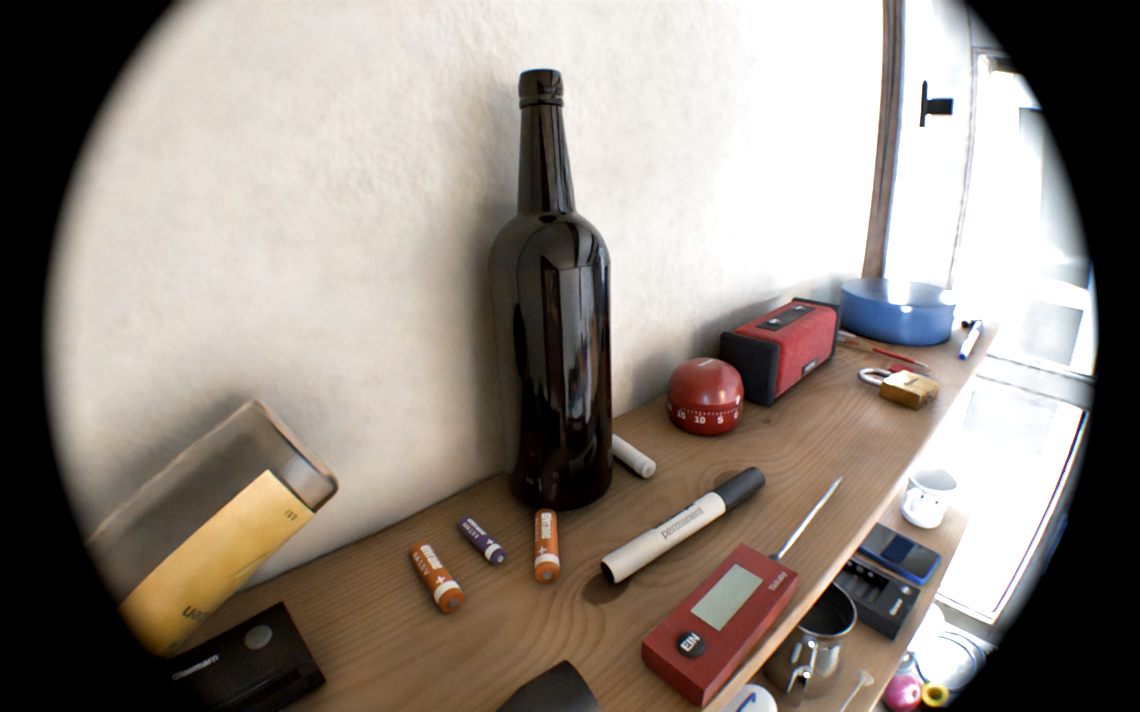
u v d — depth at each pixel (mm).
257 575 263
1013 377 748
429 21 247
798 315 475
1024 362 729
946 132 734
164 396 213
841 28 532
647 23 343
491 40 272
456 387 321
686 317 468
